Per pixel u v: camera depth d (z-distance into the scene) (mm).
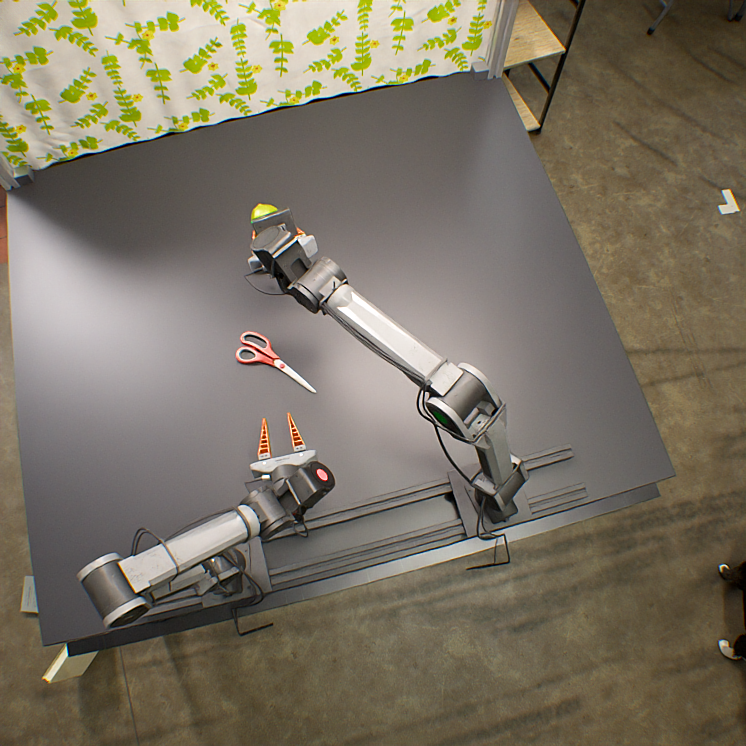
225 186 1525
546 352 1378
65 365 1367
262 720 1745
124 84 1388
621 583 1875
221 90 1500
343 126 1587
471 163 1548
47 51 1243
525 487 1279
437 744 1724
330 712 1754
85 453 1300
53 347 1382
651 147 2429
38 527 1246
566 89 2527
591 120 2472
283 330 1395
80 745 1709
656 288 2214
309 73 1529
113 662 1793
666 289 2213
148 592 833
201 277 1440
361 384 1353
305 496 1007
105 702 1753
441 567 1894
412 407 1336
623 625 1832
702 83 2555
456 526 1228
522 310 1412
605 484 1280
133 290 1429
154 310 1412
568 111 2486
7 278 2229
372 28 1445
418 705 1761
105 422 1323
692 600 1854
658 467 1292
